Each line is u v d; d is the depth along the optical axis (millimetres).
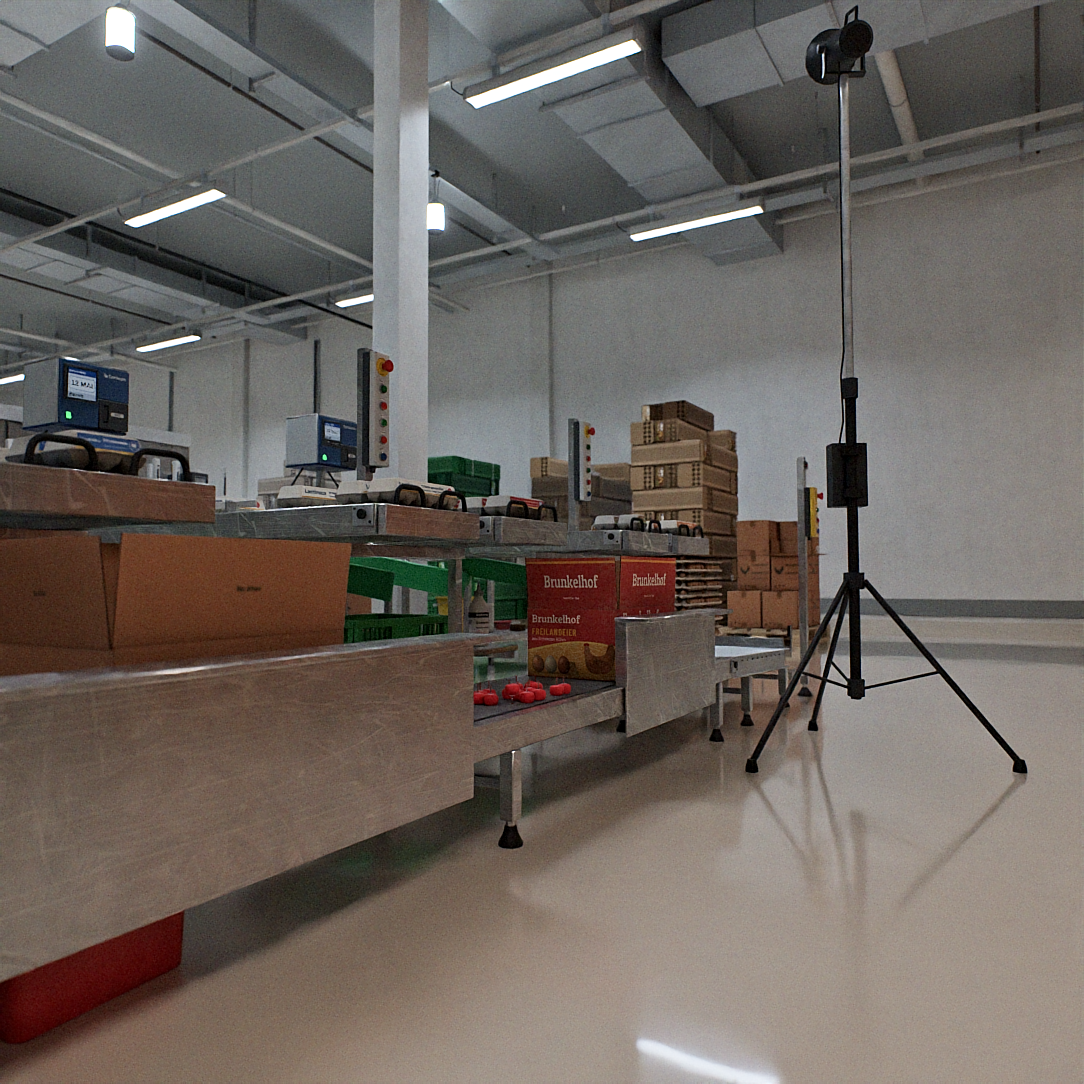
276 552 1448
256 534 2389
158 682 1115
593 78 7273
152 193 9200
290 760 1397
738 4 7056
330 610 1569
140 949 1324
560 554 3816
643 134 8196
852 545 3033
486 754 1909
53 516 1824
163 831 1194
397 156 6178
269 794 1358
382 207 6236
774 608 7971
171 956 1377
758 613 8047
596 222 10074
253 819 1329
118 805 1137
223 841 1280
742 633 8547
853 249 10784
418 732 1684
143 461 1602
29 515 1793
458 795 1793
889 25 6955
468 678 1835
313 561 1523
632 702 2560
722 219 9340
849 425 3053
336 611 1583
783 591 8027
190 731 1235
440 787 1741
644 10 6251
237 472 16427
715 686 3209
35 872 1042
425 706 1705
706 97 7992
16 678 1038
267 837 1352
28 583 1298
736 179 9484
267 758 1356
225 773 1286
